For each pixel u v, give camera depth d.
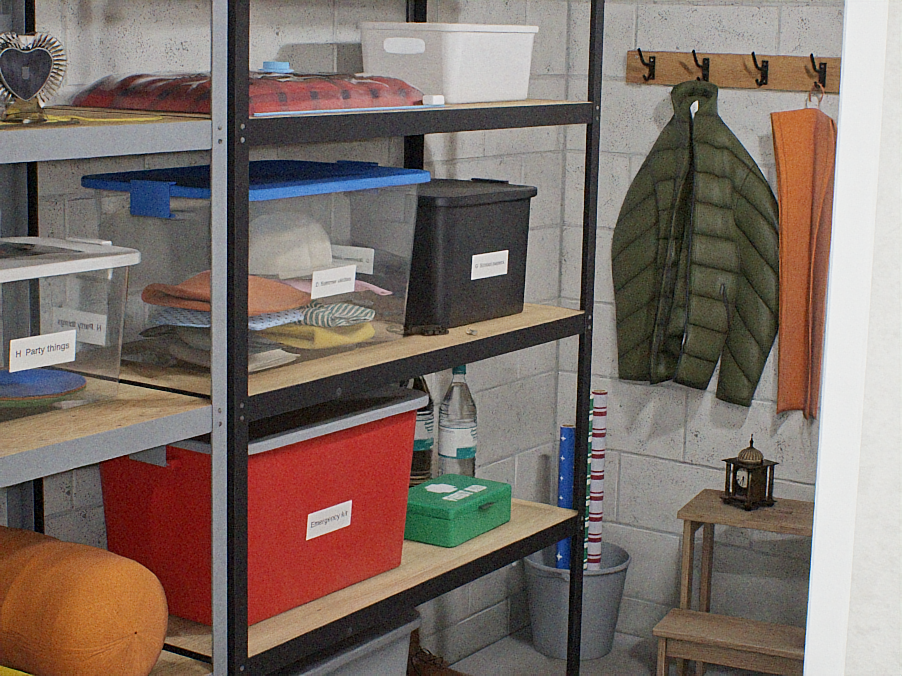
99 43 3.186
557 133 4.601
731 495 4.245
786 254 4.223
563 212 4.670
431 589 3.407
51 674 2.741
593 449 4.520
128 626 2.749
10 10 2.984
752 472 4.171
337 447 3.208
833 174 4.135
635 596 4.702
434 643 4.392
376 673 3.412
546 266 4.635
